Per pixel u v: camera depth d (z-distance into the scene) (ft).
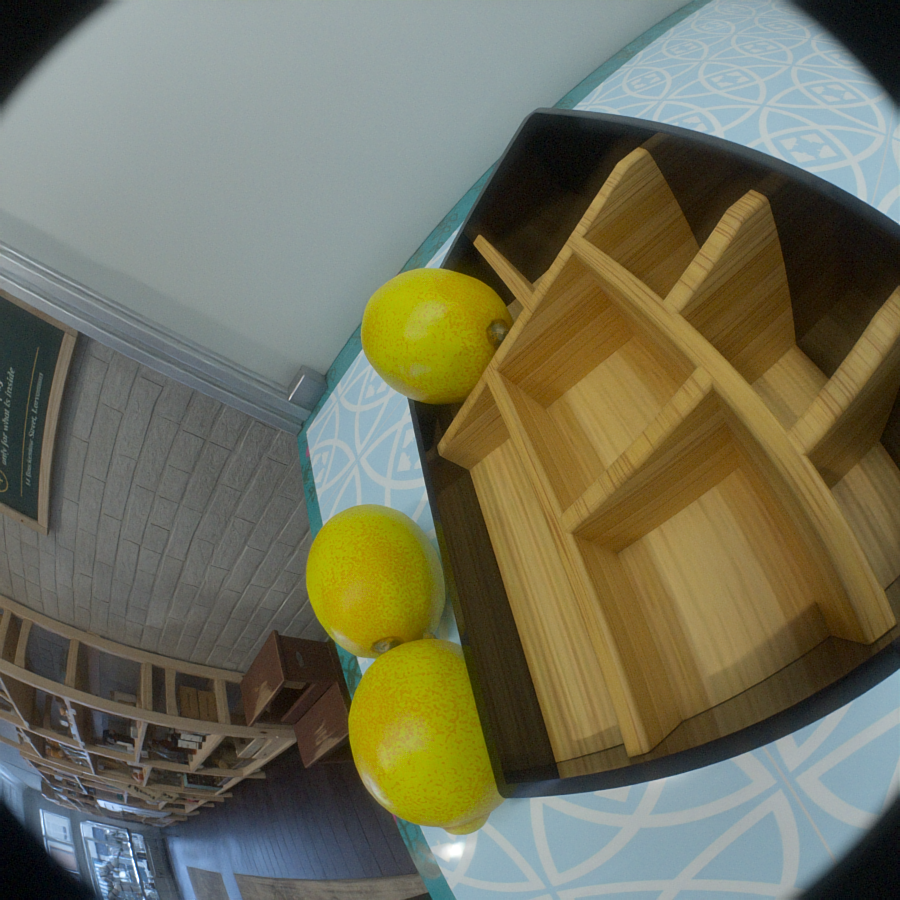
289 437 2.946
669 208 0.416
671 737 0.262
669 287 0.516
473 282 0.589
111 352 1.980
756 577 0.335
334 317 1.562
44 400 1.795
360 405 1.286
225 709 3.780
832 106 0.309
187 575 3.259
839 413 0.172
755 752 0.264
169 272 1.163
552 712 0.444
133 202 0.929
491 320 0.574
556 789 0.275
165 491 2.717
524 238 0.726
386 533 0.649
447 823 0.342
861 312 0.190
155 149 0.847
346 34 0.839
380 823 3.160
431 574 0.639
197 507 2.934
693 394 0.289
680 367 0.372
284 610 4.039
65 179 0.695
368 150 1.199
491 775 0.367
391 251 1.487
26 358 1.568
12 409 1.648
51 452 1.975
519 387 0.614
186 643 3.777
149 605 3.263
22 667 1.904
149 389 2.256
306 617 4.239
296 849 3.791
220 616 3.728
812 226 0.187
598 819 0.349
